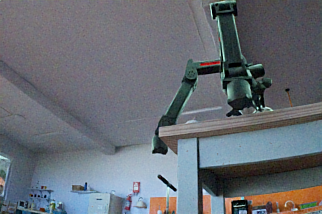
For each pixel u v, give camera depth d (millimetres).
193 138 687
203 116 4909
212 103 4463
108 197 5197
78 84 4104
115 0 2620
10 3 2564
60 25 2945
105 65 3643
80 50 3362
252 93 975
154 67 3646
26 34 3063
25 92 3997
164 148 885
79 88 4210
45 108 4428
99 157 6663
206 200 4980
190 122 742
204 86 4012
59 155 7302
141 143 6317
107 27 2982
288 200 4302
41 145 6973
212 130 647
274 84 3851
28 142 6845
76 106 4775
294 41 2979
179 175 646
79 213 5969
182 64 3558
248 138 632
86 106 4758
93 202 5269
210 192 953
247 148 620
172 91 4182
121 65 3633
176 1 2610
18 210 6315
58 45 3271
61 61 3578
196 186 612
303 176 957
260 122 603
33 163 7471
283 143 586
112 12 2772
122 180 6017
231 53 662
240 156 616
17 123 5682
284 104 4373
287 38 2949
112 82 4021
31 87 4150
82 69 3741
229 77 634
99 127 5585
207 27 2919
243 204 4342
